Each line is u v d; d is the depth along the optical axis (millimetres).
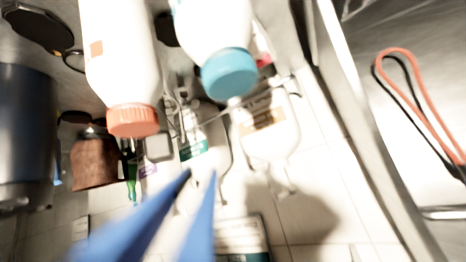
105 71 159
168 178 615
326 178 467
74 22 262
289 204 509
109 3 177
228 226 590
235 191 606
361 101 249
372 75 425
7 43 276
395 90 367
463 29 368
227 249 583
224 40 131
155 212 85
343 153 454
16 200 258
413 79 390
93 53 161
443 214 315
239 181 602
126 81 163
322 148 479
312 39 374
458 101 357
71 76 349
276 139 405
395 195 271
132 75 165
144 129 180
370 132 254
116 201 998
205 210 81
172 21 283
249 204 574
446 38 376
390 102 403
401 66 402
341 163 454
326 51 308
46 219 1481
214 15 127
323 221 461
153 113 177
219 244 601
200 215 78
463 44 365
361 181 429
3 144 265
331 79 368
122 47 165
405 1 414
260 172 460
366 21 445
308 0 285
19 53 291
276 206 528
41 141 291
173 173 636
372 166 336
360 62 440
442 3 387
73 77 352
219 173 532
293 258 490
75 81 362
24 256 1585
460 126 352
